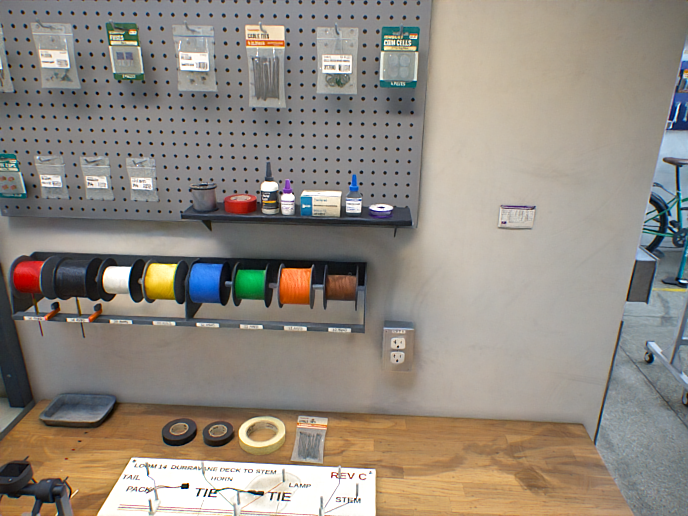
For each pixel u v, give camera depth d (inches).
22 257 47.32
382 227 46.95
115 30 42.14
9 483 37.31
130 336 53.45
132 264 45.89
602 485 46.44
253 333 52.56
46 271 46.40
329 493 44.30
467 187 46.05
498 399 53.81
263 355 53.43
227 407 55.75
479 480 46.74
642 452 101.33
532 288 49.17
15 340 53.44
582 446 50.99
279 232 48.51
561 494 45.42
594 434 54.72
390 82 41.06
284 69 42.51
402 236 48.01
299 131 44.24
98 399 55.55
